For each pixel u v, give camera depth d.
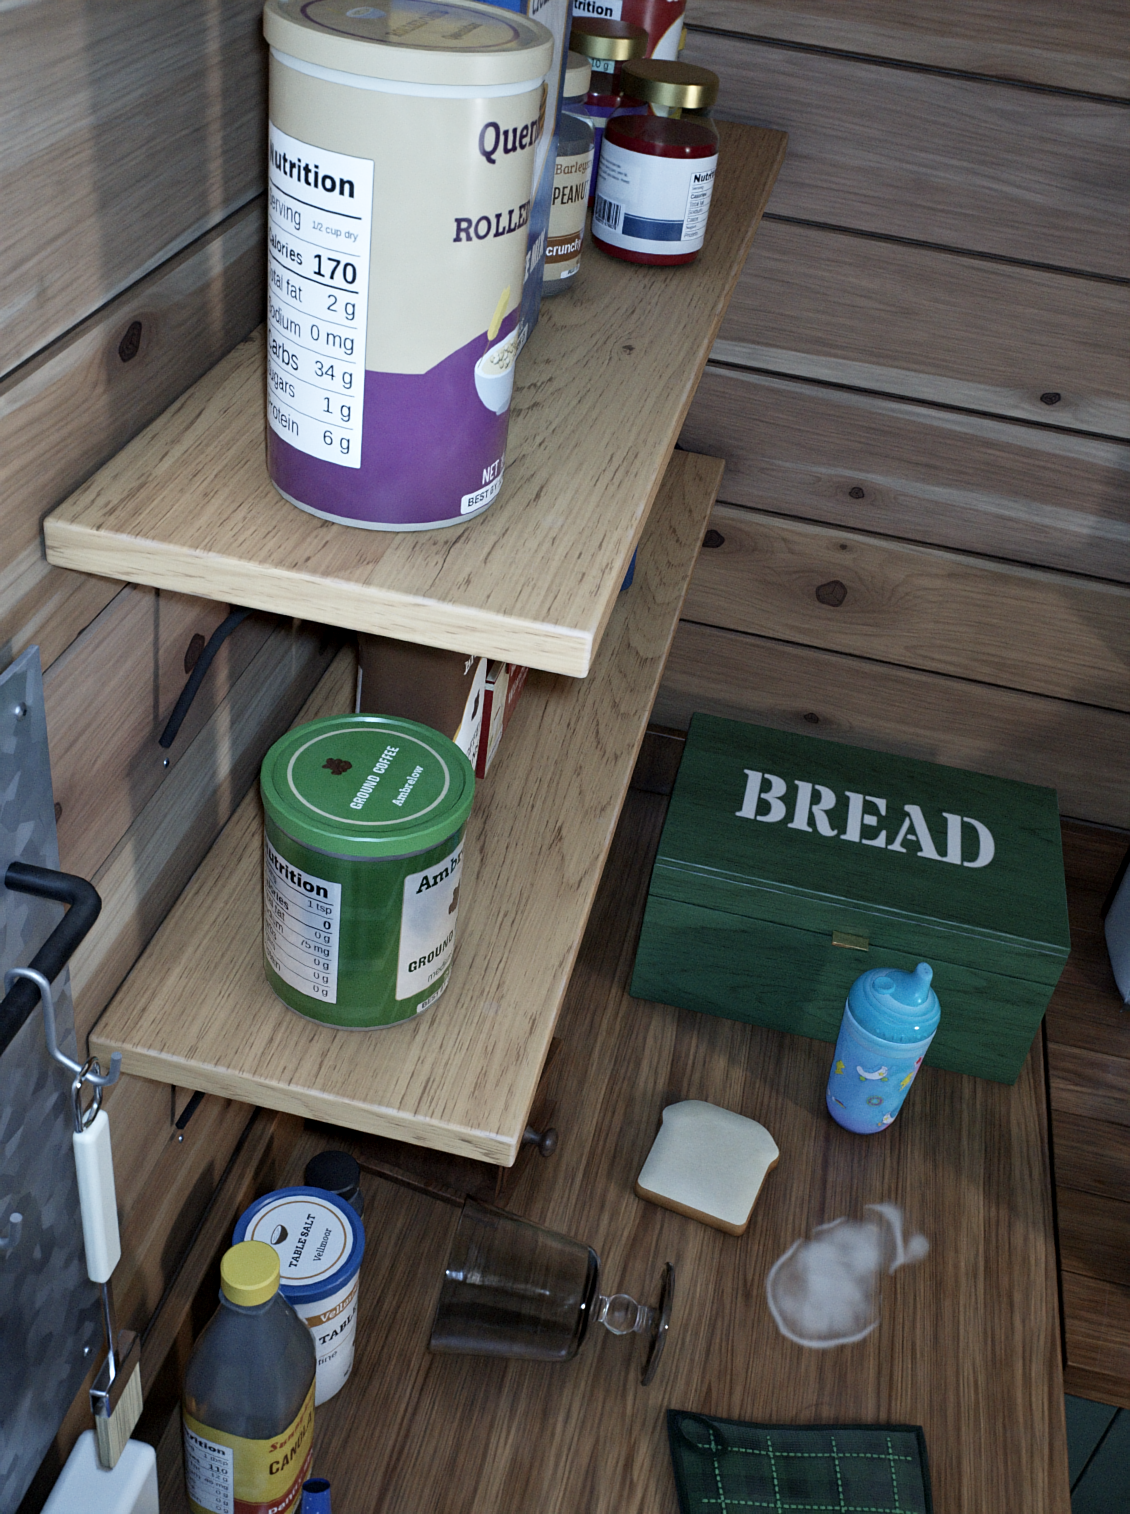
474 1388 1.108
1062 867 1.406
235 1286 0.867
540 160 0.776
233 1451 0.927
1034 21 1.236
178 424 0.715
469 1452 1.069
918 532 1.497
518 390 0.794
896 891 1.350
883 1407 1.135
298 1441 0.952
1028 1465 1.111
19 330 0.582
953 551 1.504
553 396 0.793
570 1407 1.105
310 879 0.772
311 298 0.603
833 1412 1.126
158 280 0.694
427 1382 1.107
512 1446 1.076
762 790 1.447
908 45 1.264
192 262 0.726
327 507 0.650
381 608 0.620
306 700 1.080
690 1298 1.190
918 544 1.507
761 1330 1.175
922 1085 1.401
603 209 0.965
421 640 0.625
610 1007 1.434
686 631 1.610
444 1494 1.043
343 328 0.604
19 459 0.604
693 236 0.970
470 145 0.569
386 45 0.541
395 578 0.624
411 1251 1.194
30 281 0.582
